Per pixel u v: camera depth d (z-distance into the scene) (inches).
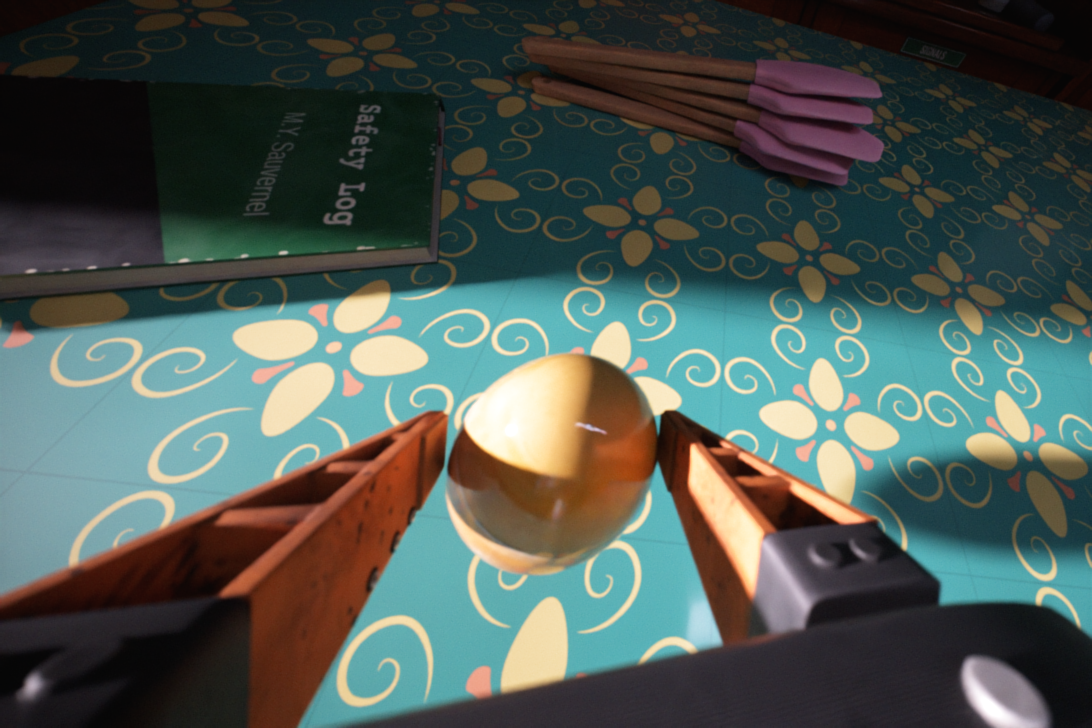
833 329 10.11
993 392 10.03
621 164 12.16
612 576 6.16
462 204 9.88
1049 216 16.18
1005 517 8.14
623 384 3.74
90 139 7.96
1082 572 7.81
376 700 4.93
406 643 5.27
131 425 5.97
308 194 8.31
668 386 8.22
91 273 6.73
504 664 5.35
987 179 16.92
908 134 17.85
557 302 8.82
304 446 6.28
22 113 7.97
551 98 13.42
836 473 7.91
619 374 3.85
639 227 10.74
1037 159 19.35
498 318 8.29
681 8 20.87
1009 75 28.90
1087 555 8.04
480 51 14.18
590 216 10.59
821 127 12.42
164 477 5.71
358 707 4.86
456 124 11.59
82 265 6.55
